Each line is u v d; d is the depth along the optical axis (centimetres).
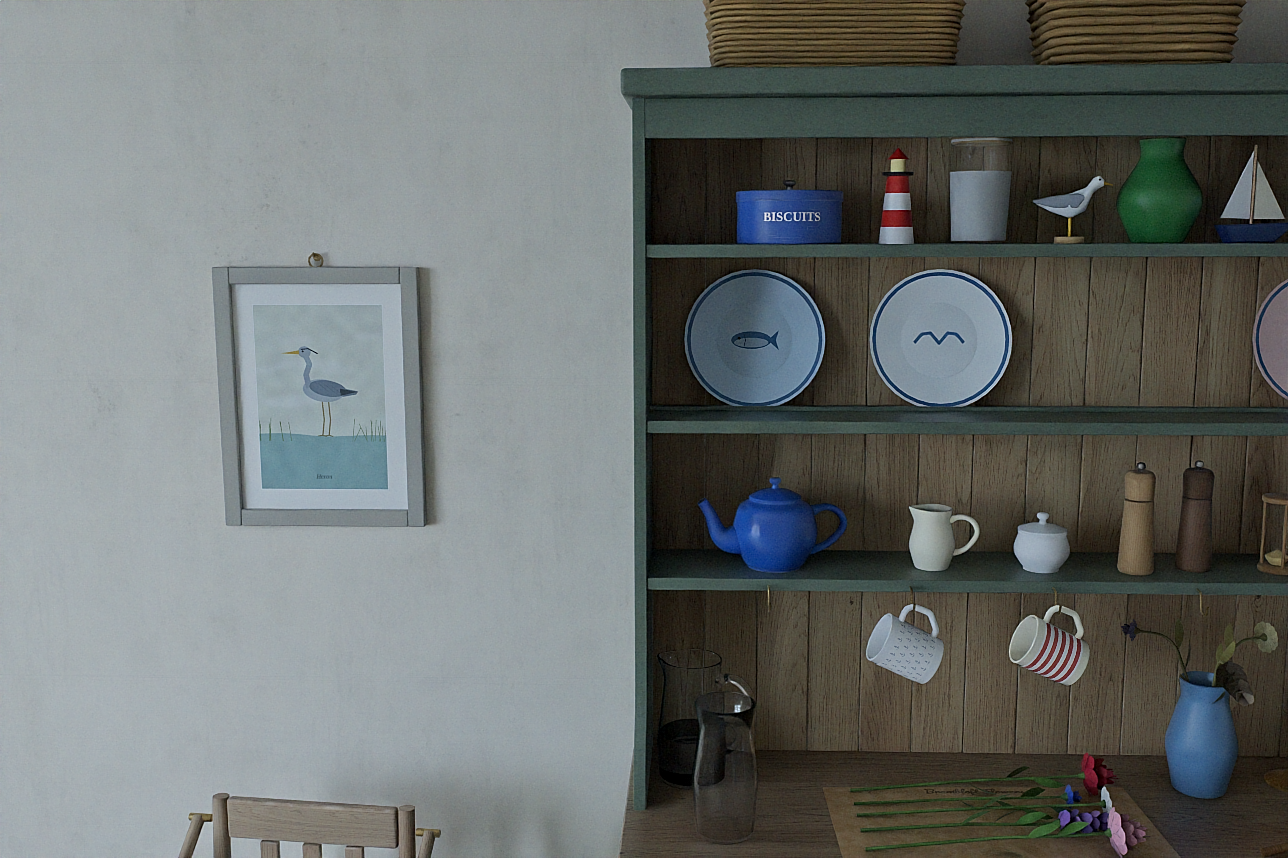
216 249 218.8
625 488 222.1
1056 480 215.0
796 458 216.3
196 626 229.2
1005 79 183.0
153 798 234.6
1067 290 210.1
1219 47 183.2
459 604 226.6
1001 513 216.2
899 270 210.8
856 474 216.2
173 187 217.5
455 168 215.0
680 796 206.0
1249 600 216.7
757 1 183.8
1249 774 213.9
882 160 208.2
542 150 214.0
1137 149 206.3
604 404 220.1
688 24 209.9
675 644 222.1
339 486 223.1
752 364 211.5
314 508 223.9
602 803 231.1
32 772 234.8
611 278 216.7
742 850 187.9
